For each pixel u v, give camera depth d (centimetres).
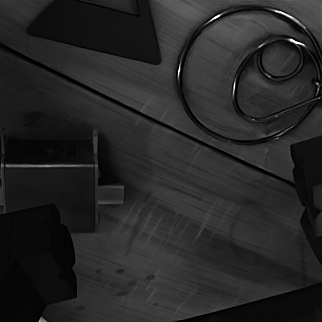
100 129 33.0
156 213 36.0
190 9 32.3
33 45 30.1
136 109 33.3
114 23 30.7
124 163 34.2
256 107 35.7
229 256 38.9
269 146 36.9
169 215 36.3
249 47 34.2
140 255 36.7
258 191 37.8
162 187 35.5
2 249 12.2
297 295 9.8
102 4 30.6
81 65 31.3
